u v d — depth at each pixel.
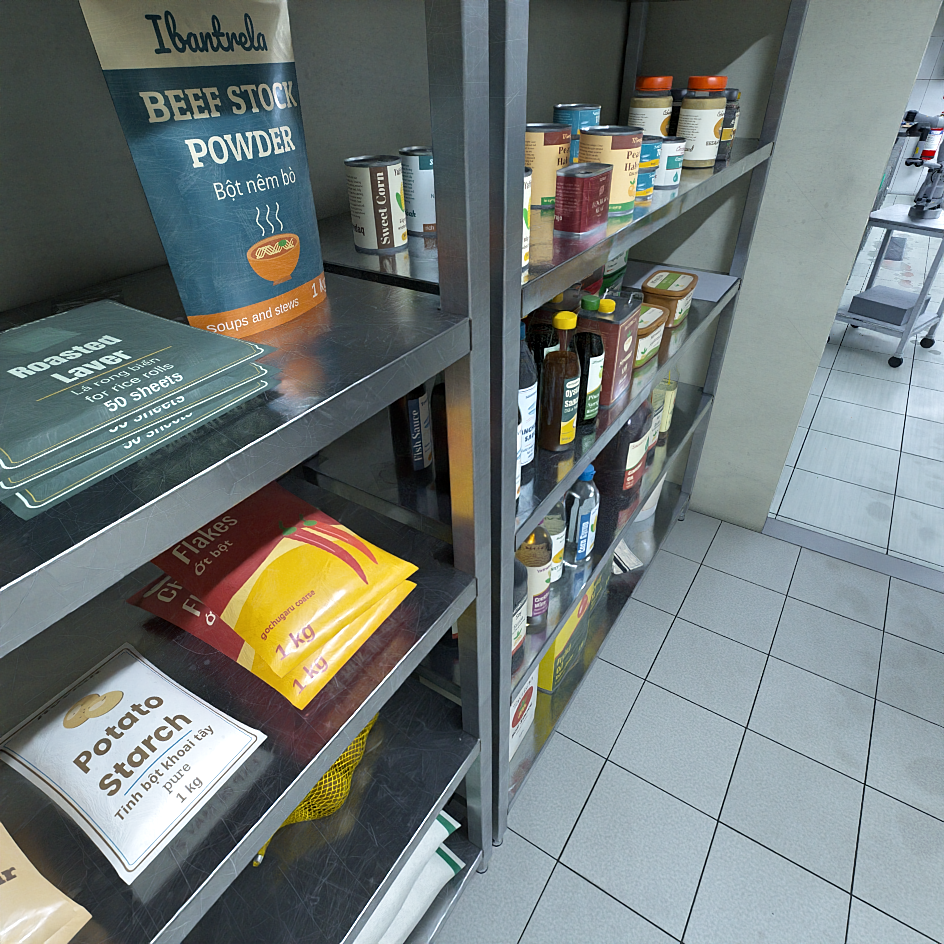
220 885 0.560
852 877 1.413
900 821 1.510
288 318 0.623
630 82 1.783
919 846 1.463
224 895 0.890
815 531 2.403
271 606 0.656
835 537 2.372
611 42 1.684
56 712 0.637
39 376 0.419
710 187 1.256
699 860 1.447
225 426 0.452
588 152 0.949
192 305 0.555
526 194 0.704
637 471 1.618
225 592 0.668
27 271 0.684
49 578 0.338
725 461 2.332
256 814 0.588
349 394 0.504
